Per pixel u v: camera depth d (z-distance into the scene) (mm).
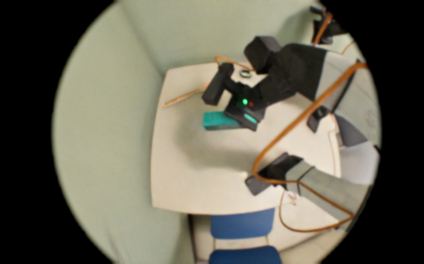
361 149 366
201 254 724
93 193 128
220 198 314
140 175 361
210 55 470
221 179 333
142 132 409
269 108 398
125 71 270
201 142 373
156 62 461
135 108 360
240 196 312
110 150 228
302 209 812
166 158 361
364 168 296
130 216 235
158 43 350
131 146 333
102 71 168
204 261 680
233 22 290
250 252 339
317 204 102
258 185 309
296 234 703
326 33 139
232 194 316
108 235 108
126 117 309
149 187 405
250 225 484
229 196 314
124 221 198
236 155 354
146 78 414
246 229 477
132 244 172
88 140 147
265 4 185
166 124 401
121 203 220
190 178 338
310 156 329
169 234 439
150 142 468
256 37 122
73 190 69
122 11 121
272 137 364
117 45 189
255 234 460
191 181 335
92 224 79
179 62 494
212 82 206
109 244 89
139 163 369
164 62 474
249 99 207
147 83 428
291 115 385
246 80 445
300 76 76
